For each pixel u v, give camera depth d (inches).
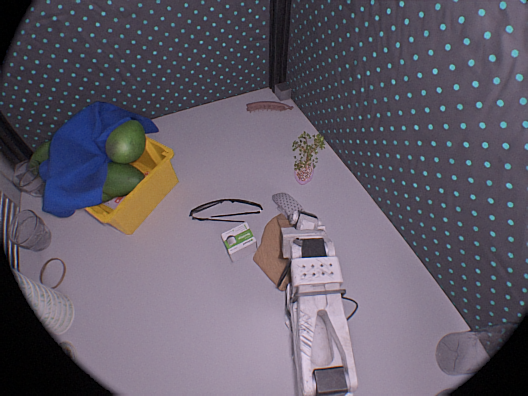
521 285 11.35
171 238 19.10
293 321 11.13
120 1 17.80
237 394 13.21
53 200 14.82
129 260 17.81
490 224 12.56
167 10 20.02
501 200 11.64
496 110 10.63
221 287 17.13
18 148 19.93
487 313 13.92
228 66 26.79
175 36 21.95
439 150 14.33
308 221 14.39
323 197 22.01
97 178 16.90
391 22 14.25
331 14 18.74
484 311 14.14
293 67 27.15
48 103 20.27
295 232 13.19
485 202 12.52
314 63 23.23
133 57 21.46
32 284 12.20
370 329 15.78
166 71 23.96
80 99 21.63
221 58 25.73
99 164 19.48
